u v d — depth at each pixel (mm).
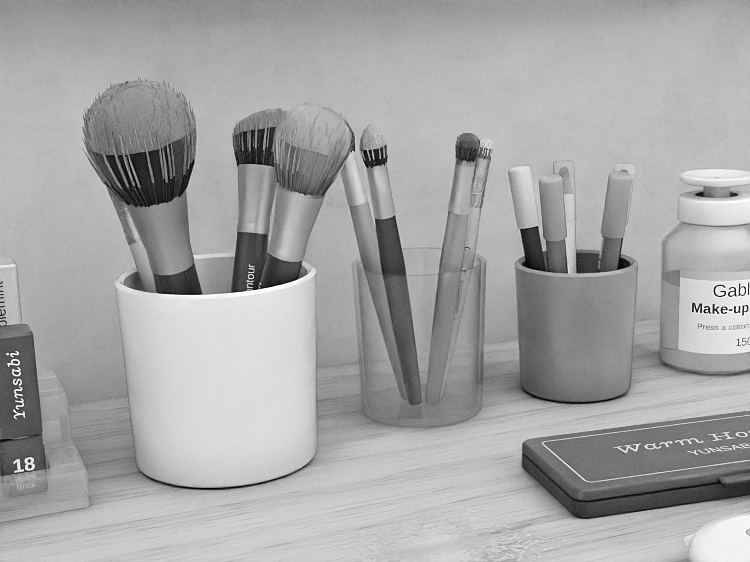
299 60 719
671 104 821
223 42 700
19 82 663
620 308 667
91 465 609
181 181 529
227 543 517
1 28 654
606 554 495
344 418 665
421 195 766
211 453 568
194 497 566
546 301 666
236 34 702
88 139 517
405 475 583
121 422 670
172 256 547
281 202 560
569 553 497
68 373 705
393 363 669
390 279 632
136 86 515
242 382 562
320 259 749
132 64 684
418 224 769
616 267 668
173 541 520
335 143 545
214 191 716
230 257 638
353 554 503
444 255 632
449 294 638
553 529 520
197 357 556
